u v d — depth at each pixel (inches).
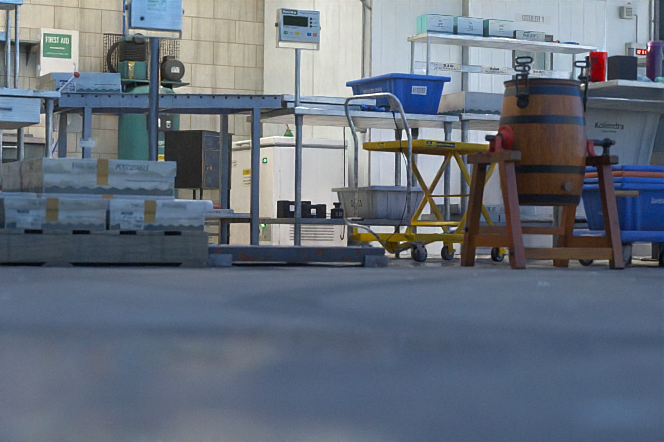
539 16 459.39
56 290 125.70
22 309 93.42
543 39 380.78
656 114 293.54
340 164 439.81
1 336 68.89
